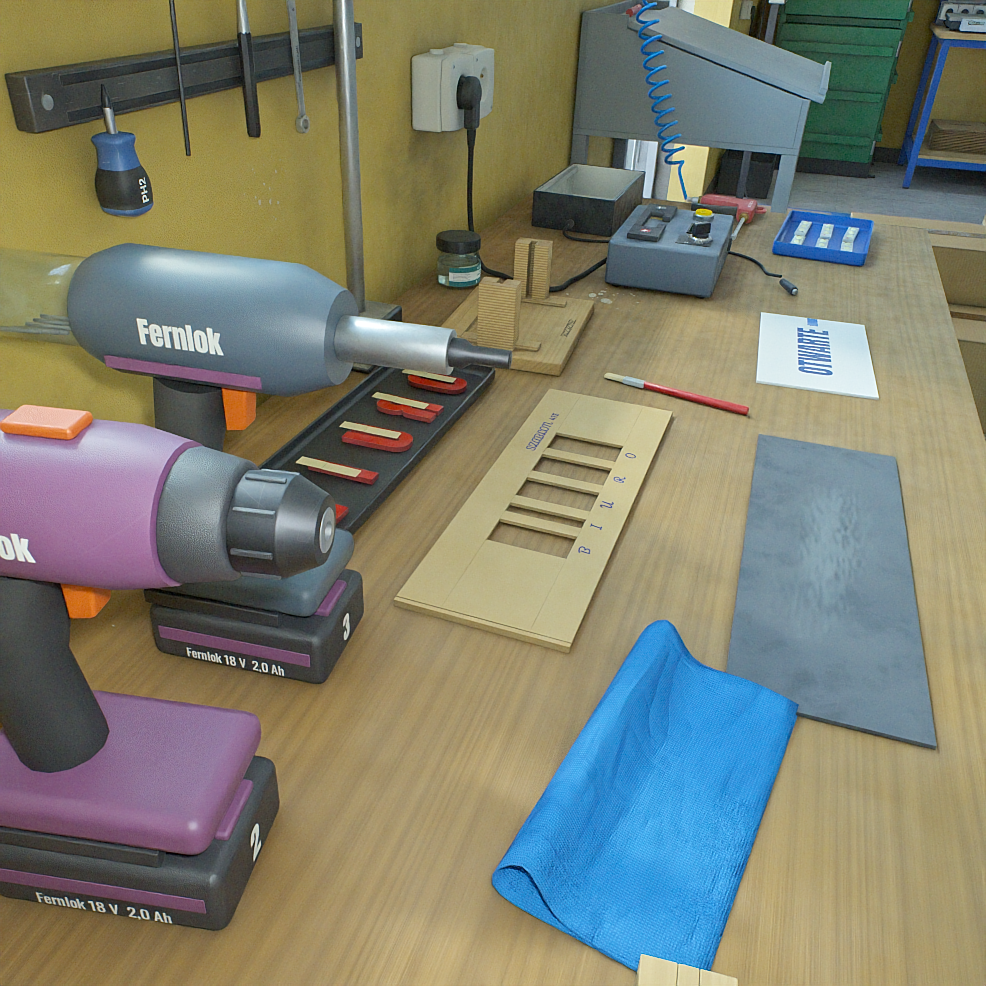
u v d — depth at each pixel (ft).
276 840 1.487
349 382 2.981
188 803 1.260
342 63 2.698
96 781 1.287
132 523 1.000
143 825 1.240
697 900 1.413
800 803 1.591
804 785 1.625
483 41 4.216
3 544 1.020
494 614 1.968
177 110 2.282
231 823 1.344
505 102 4.692
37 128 1.819
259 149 2.656
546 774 1.623
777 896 1.436
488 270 3.949
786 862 1.489
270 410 2.788
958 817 1.581
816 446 2.700
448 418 2.689
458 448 2.629
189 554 1.017
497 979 1.306
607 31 5.739
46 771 1.296
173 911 1.325
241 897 1.400
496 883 1.406
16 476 1.007
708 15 14.358
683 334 3.452
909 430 2.833
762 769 1.641
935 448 2.737
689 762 1.645
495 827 1.524
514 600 2.012
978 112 19.379
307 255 3.047
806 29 17.876
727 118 5.763
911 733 1.726
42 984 1.279
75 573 1.036
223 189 2.528
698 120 5.823
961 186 18.589
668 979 1.215
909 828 1.557
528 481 2.486
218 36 2.379
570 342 3.216
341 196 3.194
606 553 2.178
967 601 2.102
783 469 2.574
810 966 1.341
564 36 5.497
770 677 1.841
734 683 1.798
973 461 2.677
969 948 1.377
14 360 1.944
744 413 2.870
